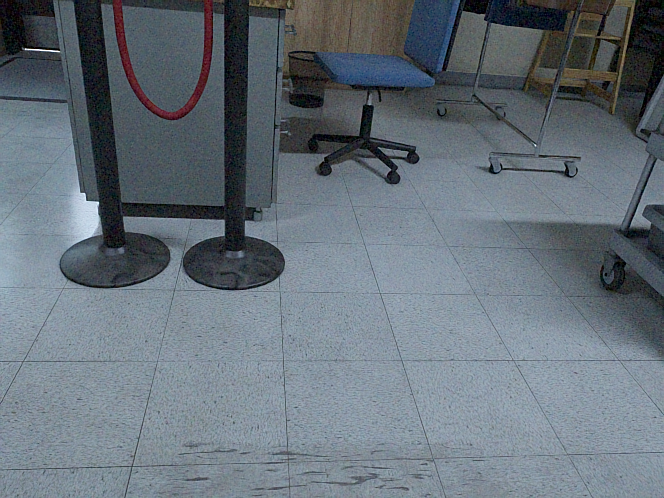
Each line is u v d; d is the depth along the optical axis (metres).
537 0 2.374
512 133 3.310
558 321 1.649
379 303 1.645
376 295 1.680
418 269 1.836
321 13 3.548
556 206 2.406
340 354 1.430
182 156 1.845
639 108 4.197
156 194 1.903
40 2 3.871
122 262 1.644
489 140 3.146
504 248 2.022
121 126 1.775
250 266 1.696
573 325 1.639
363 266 1.821
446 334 1.544
